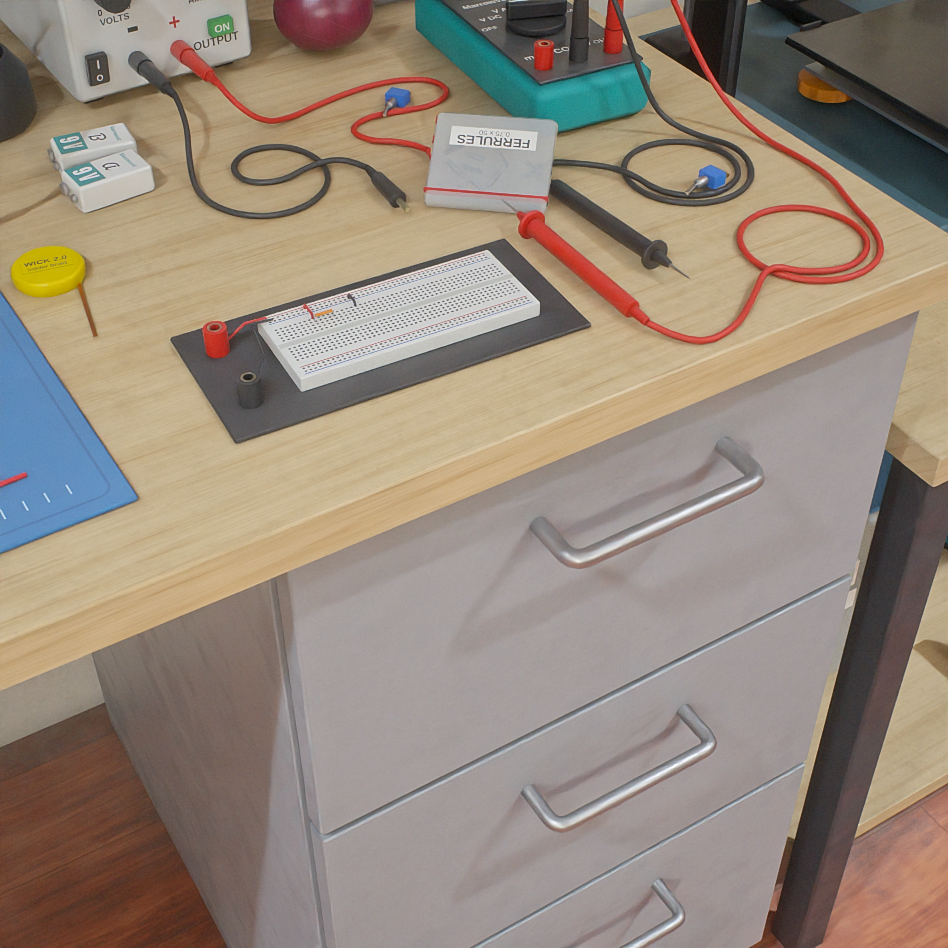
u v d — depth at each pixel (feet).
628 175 2.671
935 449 2.906
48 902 4.412
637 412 2.257
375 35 3.154
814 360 2.530
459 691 2.541
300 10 2.965
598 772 2.990
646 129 2.833
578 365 2.259
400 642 2.366
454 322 2.283
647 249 2.428
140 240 2.533
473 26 2.907
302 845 2.710
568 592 2.543
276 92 2.953
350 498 2.029
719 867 3.623
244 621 2.453
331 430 2.141
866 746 3.597
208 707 3.080
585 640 2.665
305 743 2.420
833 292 2.409
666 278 2.441
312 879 2.763
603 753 2.954
